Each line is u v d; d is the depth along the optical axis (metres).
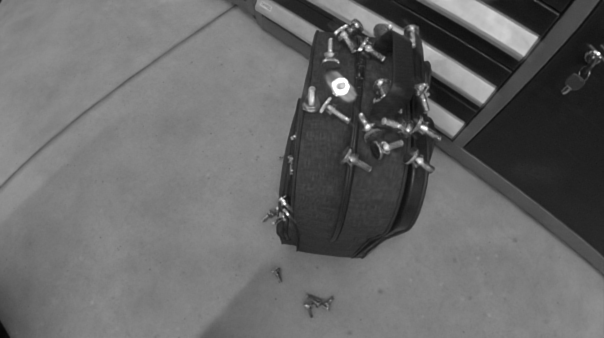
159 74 0.845
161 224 0.664
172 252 0.639
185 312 0.589
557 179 0.539
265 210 0.684
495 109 0.537
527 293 0.614
